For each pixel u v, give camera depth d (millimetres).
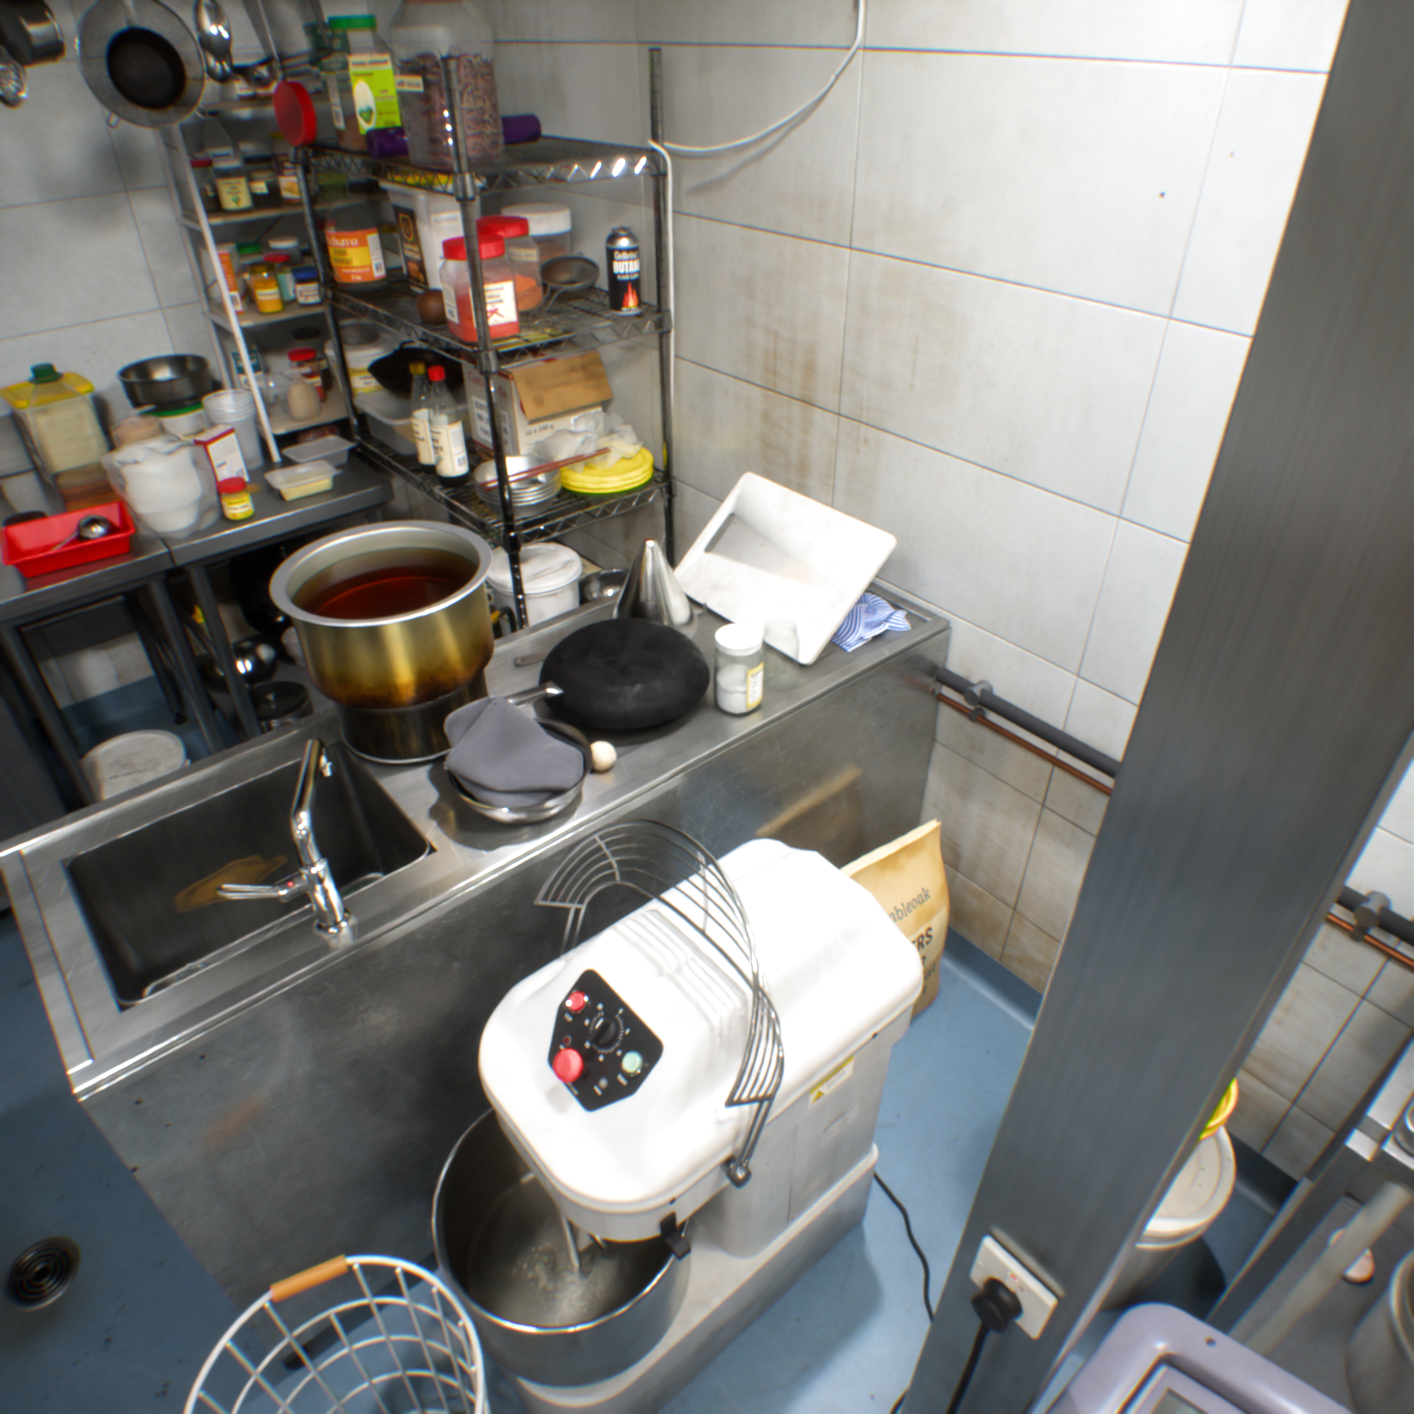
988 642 1781
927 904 1921
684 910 1288
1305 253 370
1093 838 1768
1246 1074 1701
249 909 1580
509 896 1355
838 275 1709
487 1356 1578
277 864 1577
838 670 1691
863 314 1702
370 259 2187
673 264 2037
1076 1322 790
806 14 1540
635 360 2276
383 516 3323
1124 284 1326
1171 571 1444
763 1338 1601
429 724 1462
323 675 1388
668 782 1472
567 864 1406
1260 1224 1738
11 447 2413
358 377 2569
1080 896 600
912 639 1771
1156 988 581
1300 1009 1562
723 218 1871
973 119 1397
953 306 1554
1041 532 1597
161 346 2638
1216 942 533
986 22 1323
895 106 1486
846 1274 1684
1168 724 504
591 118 2051
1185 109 1176
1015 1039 2071
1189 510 1384
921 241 1551
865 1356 1576
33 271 2366
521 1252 1437
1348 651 417
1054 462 1526
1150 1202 663
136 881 1422
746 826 1675
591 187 2145
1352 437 383
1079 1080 669
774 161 1716
